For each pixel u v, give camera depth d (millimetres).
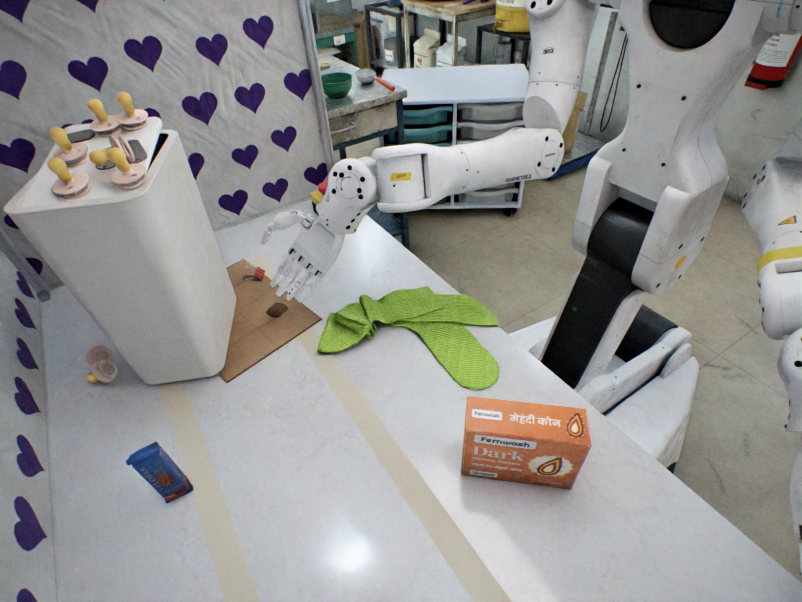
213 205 1091
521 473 599
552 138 799
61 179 542
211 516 608
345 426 699
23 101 797
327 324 841
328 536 581
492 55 3663
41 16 750
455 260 2282
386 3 4097
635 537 560
